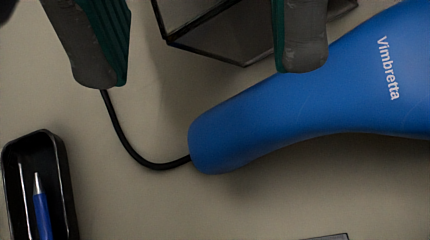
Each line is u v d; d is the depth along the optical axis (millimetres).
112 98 442
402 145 339
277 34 161
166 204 413
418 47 284
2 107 499
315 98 296
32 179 472
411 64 283
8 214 461
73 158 456
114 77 173
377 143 346
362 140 350
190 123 408
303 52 164
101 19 158
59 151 445
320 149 362
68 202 440
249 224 381
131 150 425
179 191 408
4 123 496
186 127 409
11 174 471
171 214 410
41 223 449
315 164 363
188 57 413
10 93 495
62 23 156
